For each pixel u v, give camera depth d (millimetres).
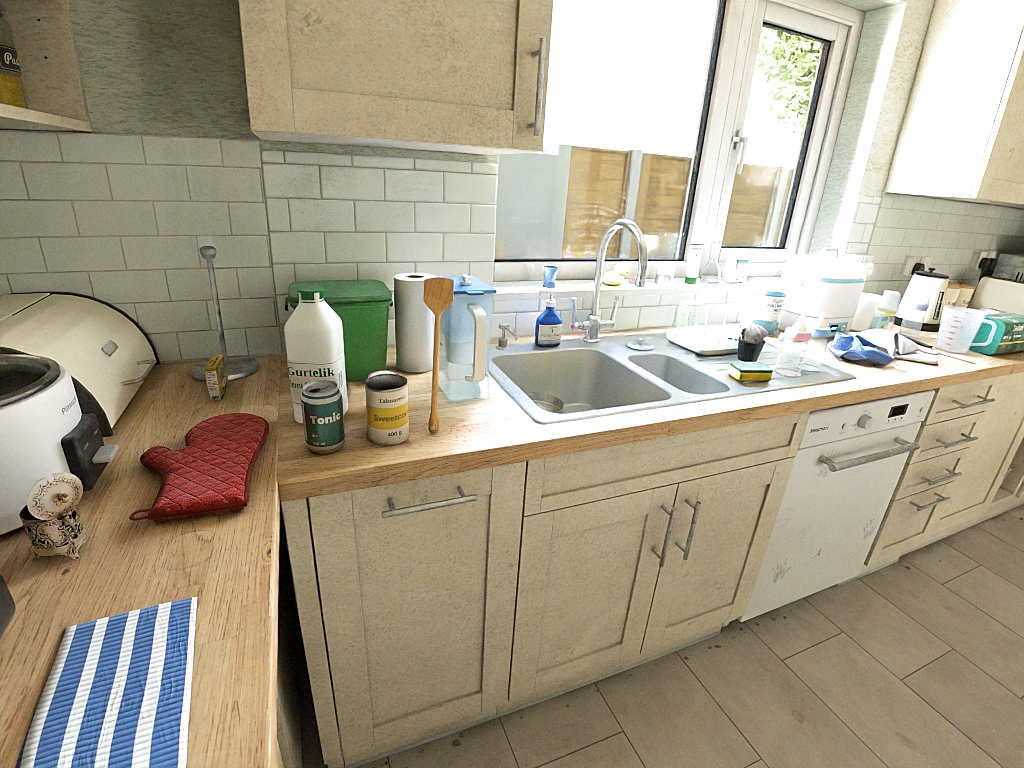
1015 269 2281
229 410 970
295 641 1423
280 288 1225
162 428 888
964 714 1379
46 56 894
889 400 1400
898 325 1982
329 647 945
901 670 1517
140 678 448
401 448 876
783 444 1279
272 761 407
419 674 1078
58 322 905
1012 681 1481
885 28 1713
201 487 689
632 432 1013
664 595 1309
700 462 1175
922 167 1787
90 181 1001
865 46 1785
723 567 1385
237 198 1116
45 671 447
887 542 1758
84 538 594
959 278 2346
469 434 938
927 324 1921
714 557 1348
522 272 1628
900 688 1457
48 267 1025
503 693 1203
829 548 1594
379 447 874
